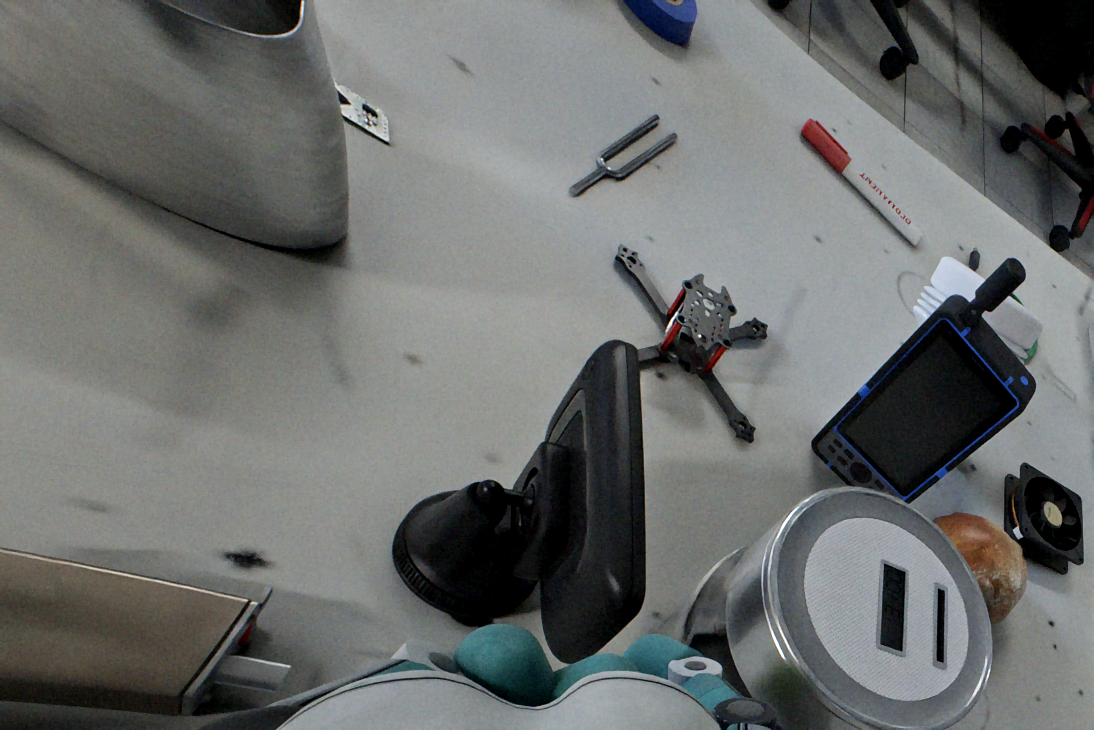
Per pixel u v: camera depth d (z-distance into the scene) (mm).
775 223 677
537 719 150
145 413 385
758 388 608
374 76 501
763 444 594
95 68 379
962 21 2750
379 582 407
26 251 393
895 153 825
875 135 812
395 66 511
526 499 388
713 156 655
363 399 431
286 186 411
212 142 393
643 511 369
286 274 434
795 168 716
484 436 464
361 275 453
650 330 561
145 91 381
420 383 451
